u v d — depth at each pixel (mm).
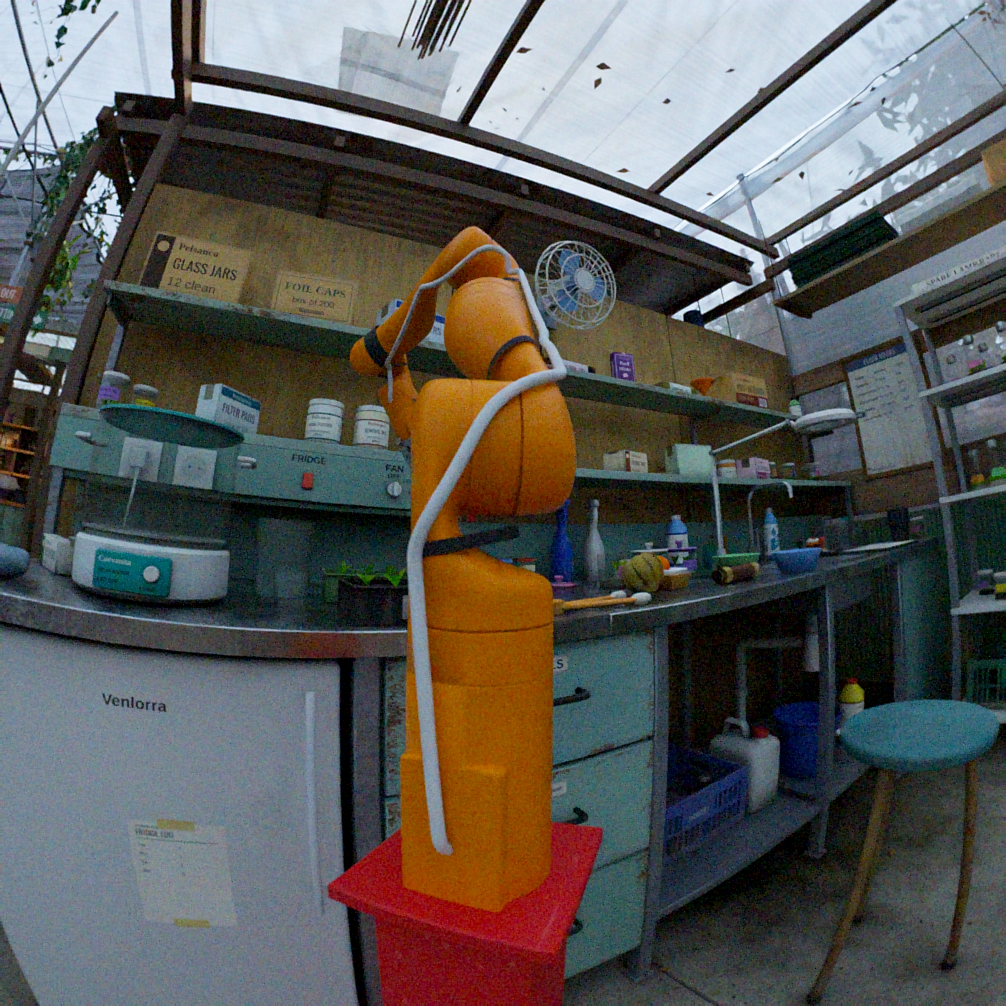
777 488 1862
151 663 445
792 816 827
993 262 1237
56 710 362
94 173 1232
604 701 689
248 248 1325
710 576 1275
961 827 623
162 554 545
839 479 2124
